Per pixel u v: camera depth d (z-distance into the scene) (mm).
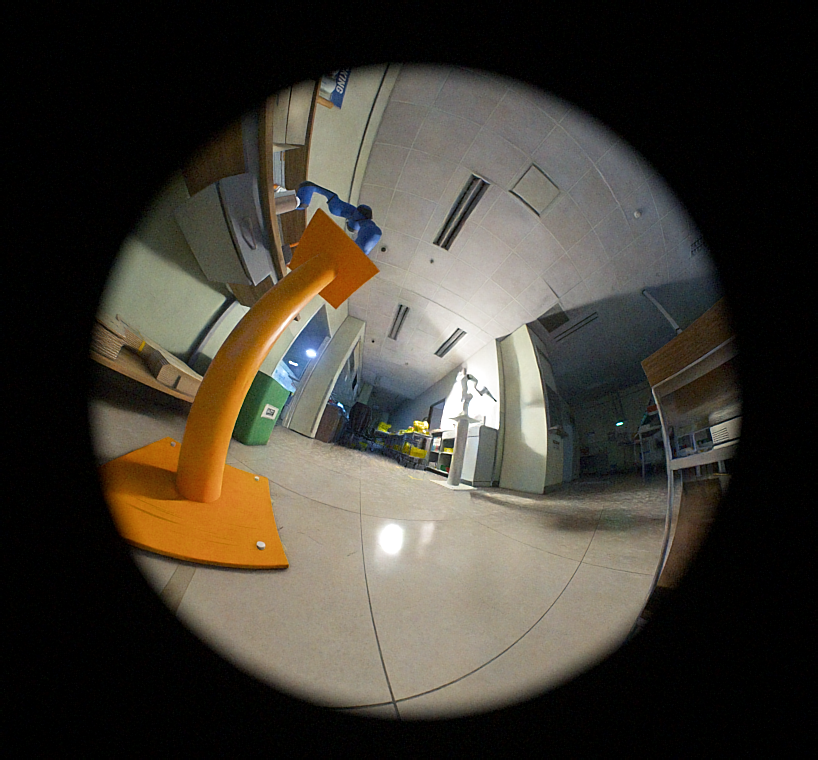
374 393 9843
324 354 2677
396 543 319
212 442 118
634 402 1457
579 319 1524
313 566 127
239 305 537
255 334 211
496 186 504
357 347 3534
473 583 151
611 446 1998
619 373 1713
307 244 295
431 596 119
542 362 1959
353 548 241
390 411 13377
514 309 2062
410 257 1744
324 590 81
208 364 414
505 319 2324
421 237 1413
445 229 1273
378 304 2752
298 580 76
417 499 853
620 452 1601
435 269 1865
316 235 269
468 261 1603
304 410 2234
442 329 3050
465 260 1602
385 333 3565
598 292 913
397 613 72
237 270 195
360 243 494
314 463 912
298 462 757
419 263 1819
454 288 2102
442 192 760
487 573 179
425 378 5241
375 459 2635
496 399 2313
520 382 2076
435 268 1848
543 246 935
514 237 1029
